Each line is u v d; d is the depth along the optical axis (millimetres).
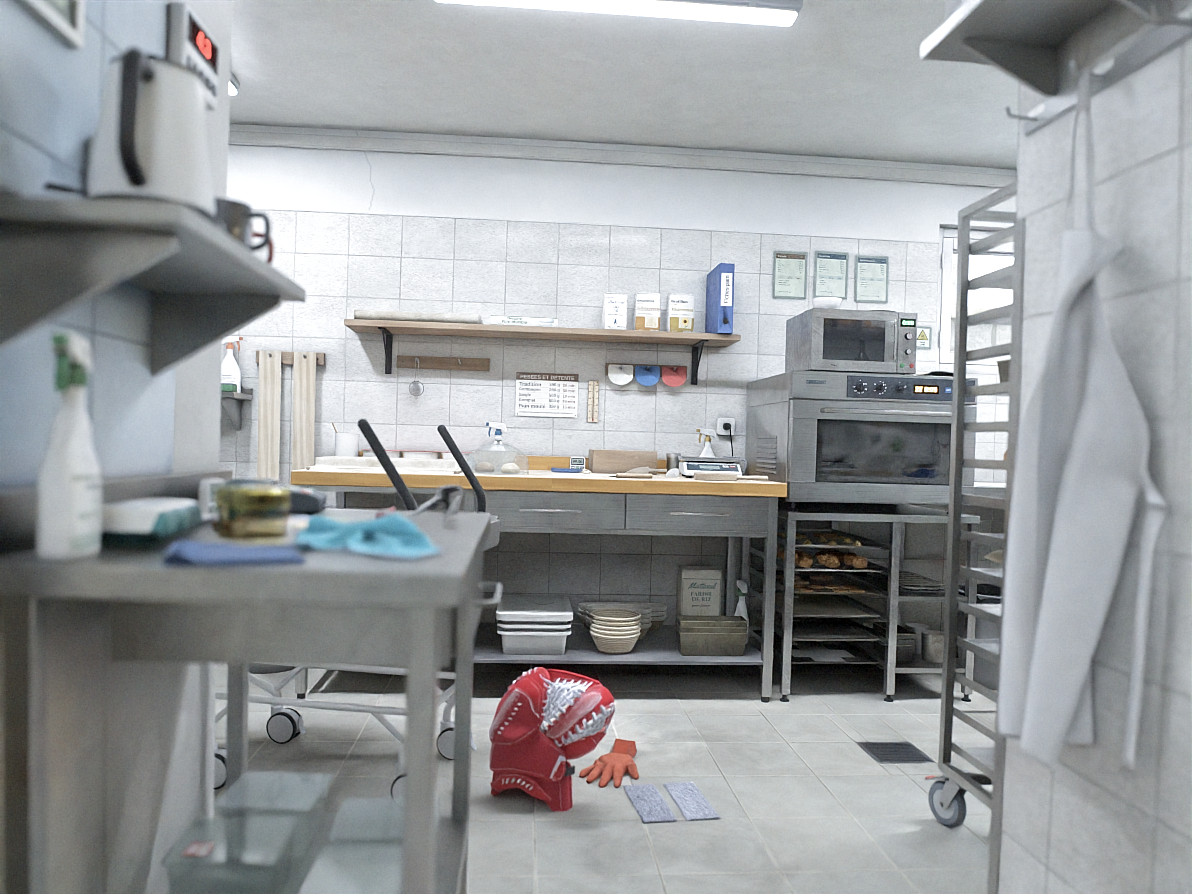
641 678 3725
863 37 2936
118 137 982
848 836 2239
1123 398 1286
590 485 3291
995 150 3984
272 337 3966
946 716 2297
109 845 1319
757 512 3375
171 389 1506
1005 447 4256
